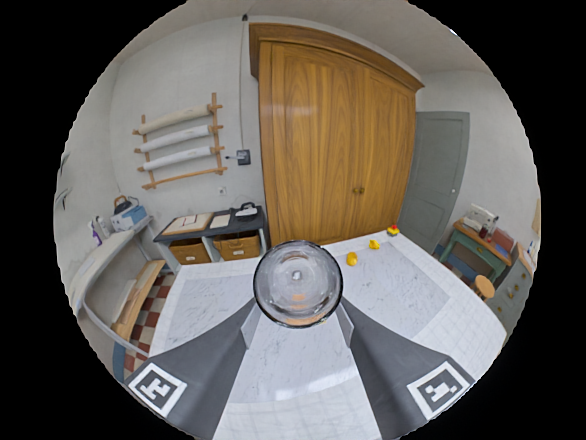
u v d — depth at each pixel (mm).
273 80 508
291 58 461
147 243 1159
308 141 719
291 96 576
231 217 1135
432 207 1504
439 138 1141
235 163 1154
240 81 801
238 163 1093
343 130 733
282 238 968
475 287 812
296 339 377
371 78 590
